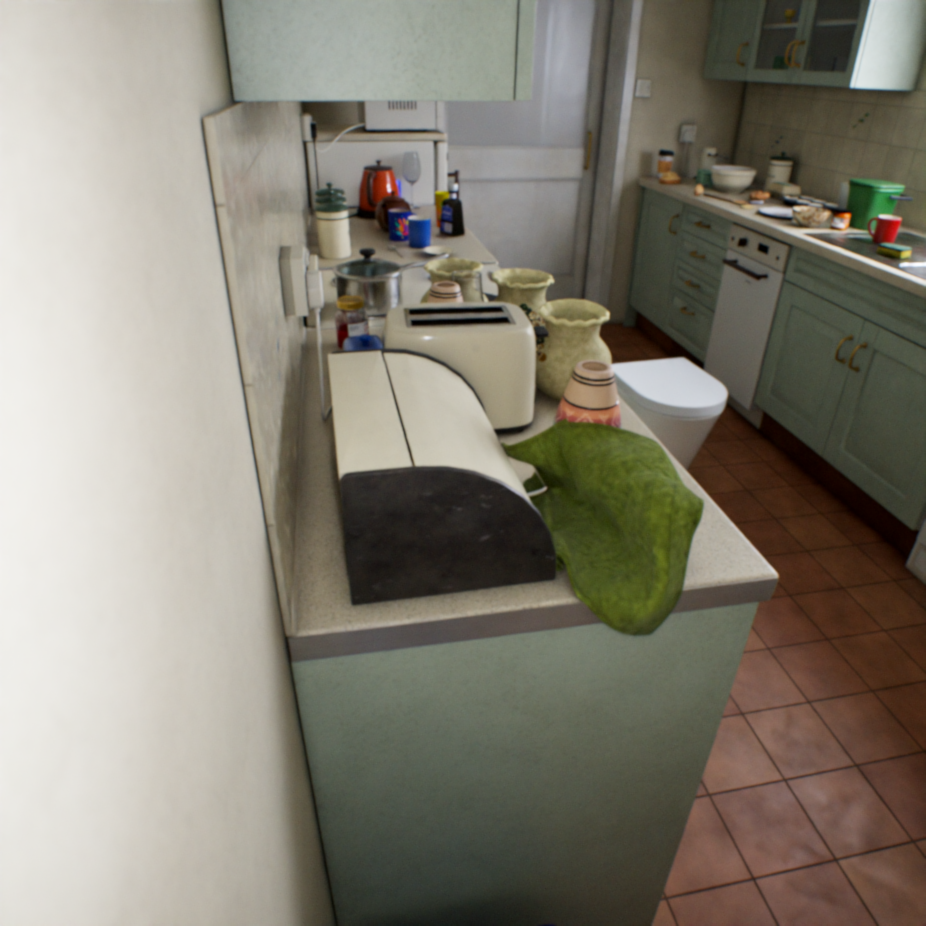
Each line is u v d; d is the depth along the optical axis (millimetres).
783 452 2989
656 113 3815
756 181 3809
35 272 196
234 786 414
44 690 180
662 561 804
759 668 1910
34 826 167
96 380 241
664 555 803
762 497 2673
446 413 871
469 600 811
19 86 193
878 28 2565
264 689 574
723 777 1612
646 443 911
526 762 956
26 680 171
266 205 874
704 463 2896
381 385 907
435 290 1258
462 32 679
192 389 397
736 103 3865
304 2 641
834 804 1550
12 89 188
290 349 1107
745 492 2703
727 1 3408
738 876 1408
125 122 299
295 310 1047
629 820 1089
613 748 978
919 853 1447
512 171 4100
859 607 2130
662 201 3746
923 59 2657
